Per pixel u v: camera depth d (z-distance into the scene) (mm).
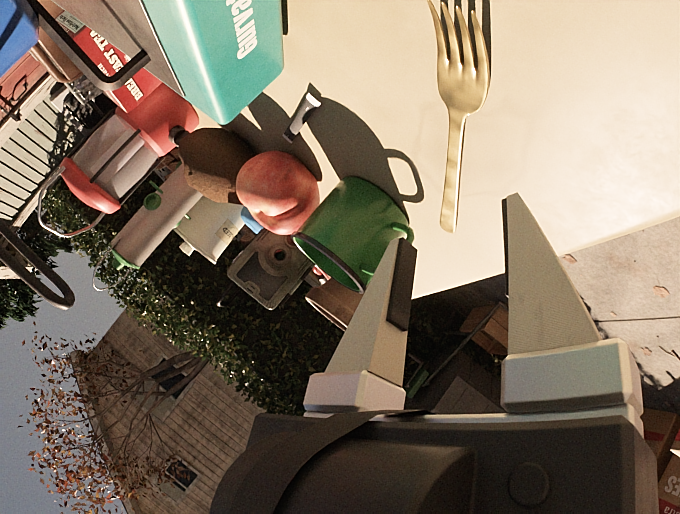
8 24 115
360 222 314
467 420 72
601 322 1604
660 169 127
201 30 143
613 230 175
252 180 357
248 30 169
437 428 59
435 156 234
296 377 2742
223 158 418
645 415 1912
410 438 61
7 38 120
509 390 67
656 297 1183
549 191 188
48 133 2268
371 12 166
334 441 65
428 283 458
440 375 2340
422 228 338
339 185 340
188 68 170
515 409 65
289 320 2910
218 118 211
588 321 65
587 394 56
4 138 1892
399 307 115
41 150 2299
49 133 2277
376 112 236
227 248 2948
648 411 1911
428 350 2946
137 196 2920
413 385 2325
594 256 1284
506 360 71
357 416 73
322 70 234
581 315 67
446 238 322
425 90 190
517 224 93
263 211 375
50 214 2697
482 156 204
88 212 2834
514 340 75
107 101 2438
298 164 375
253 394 2684
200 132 431
